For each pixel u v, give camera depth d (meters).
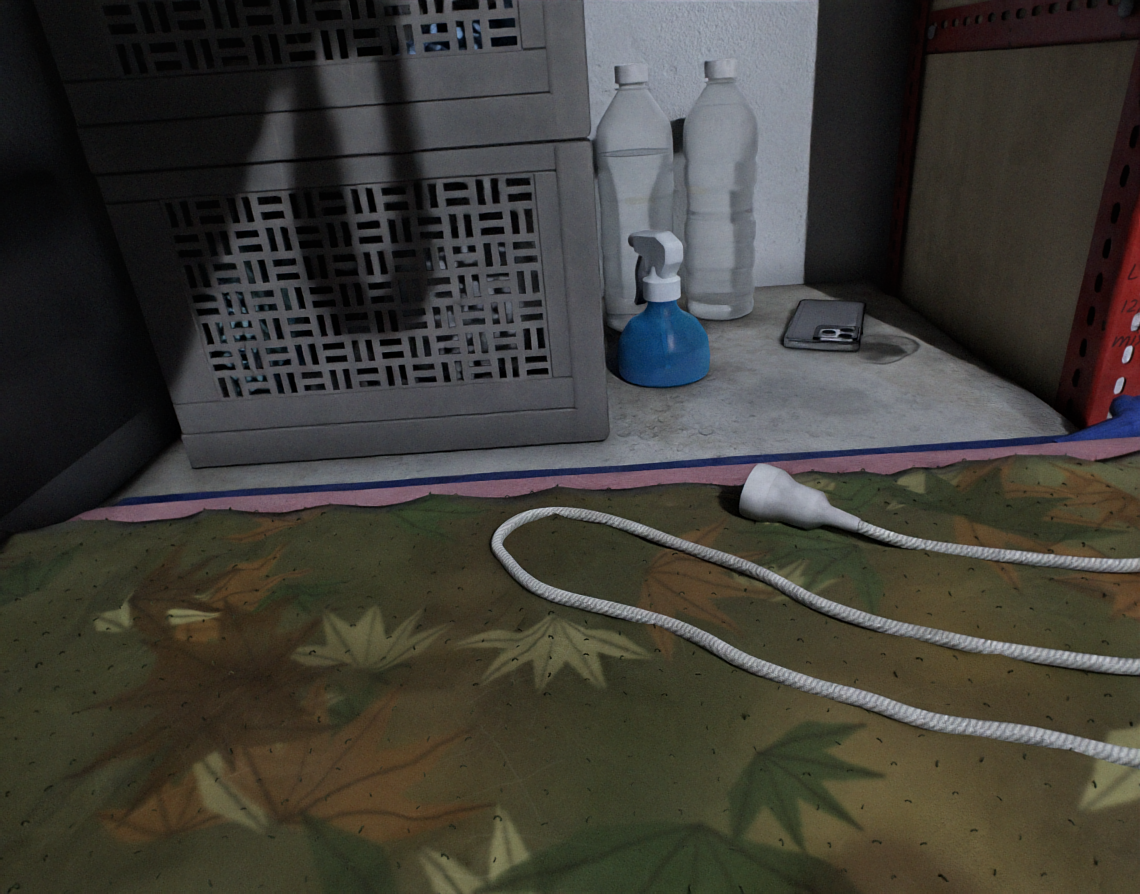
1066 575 0.326
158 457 0.631
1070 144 0.590
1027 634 0.297
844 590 0.327
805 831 0.229
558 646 0.308
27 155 0.514
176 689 0.299
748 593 0.334
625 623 0.320
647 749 0.260
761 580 0.337
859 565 0.349
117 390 0.592
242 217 0.519
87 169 0.574
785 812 0.234
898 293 0.940
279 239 0.526
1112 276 0.544
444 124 0.494
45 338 0.519
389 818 0.239
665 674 0.289
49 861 0.236
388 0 0.464
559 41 0.473
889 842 0.225
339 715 0.281
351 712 0.281
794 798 0.238
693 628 0.306
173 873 0.226
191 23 0.642
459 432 0.593
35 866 0.234
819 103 0.894
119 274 0.605
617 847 0.226
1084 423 0.589
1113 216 0.541
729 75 0.770
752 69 0.876
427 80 0.483
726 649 0.294
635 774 0.251
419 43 0.475
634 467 0.552
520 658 0.304
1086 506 0.377
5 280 0.487
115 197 0.510
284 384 0.574
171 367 0.565
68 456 0.533
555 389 0.580
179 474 0.599
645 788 0.245
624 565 0.356
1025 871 0.214
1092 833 0.220
